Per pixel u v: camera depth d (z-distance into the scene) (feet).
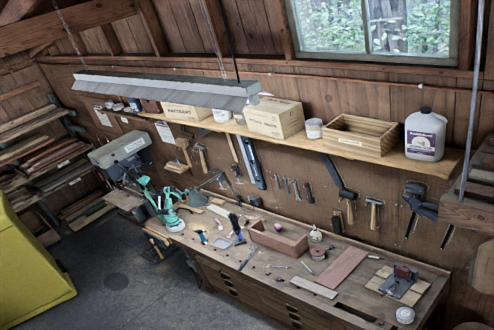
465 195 4.064
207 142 9.790
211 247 9.377
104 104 12.346
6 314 11.189
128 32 9.509
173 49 8.836
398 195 6.881
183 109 8.229
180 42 8.517
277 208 9.735
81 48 11.339
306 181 8.310
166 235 10.112
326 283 7.665
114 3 7.828
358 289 7.431
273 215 9.844
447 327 8.586
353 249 8.347
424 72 5.186
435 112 5.471
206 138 9.699
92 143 15.568
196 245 9.542
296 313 8.572
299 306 8.263
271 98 7.158
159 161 12.522
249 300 9.978
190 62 8.275
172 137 10.906
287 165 8.367
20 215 14.734
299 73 6.622
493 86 4.697
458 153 5.416
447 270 7.392
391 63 5.520
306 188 8.361
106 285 12.517
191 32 8.078
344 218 8.302
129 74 5.762
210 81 4.612
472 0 4.248
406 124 5.242
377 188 7.108
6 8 6.950
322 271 8.038
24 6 6.401
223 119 7.915
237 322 10.336
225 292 10.861
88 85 6.472
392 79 5.577
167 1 7.896
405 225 7.249
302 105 7.072
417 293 6.989
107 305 11.709
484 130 5.151
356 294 7.334
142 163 11.459
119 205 11.543
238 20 7.066
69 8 7.207
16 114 13.888
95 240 14.841
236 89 4.284
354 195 7.411
